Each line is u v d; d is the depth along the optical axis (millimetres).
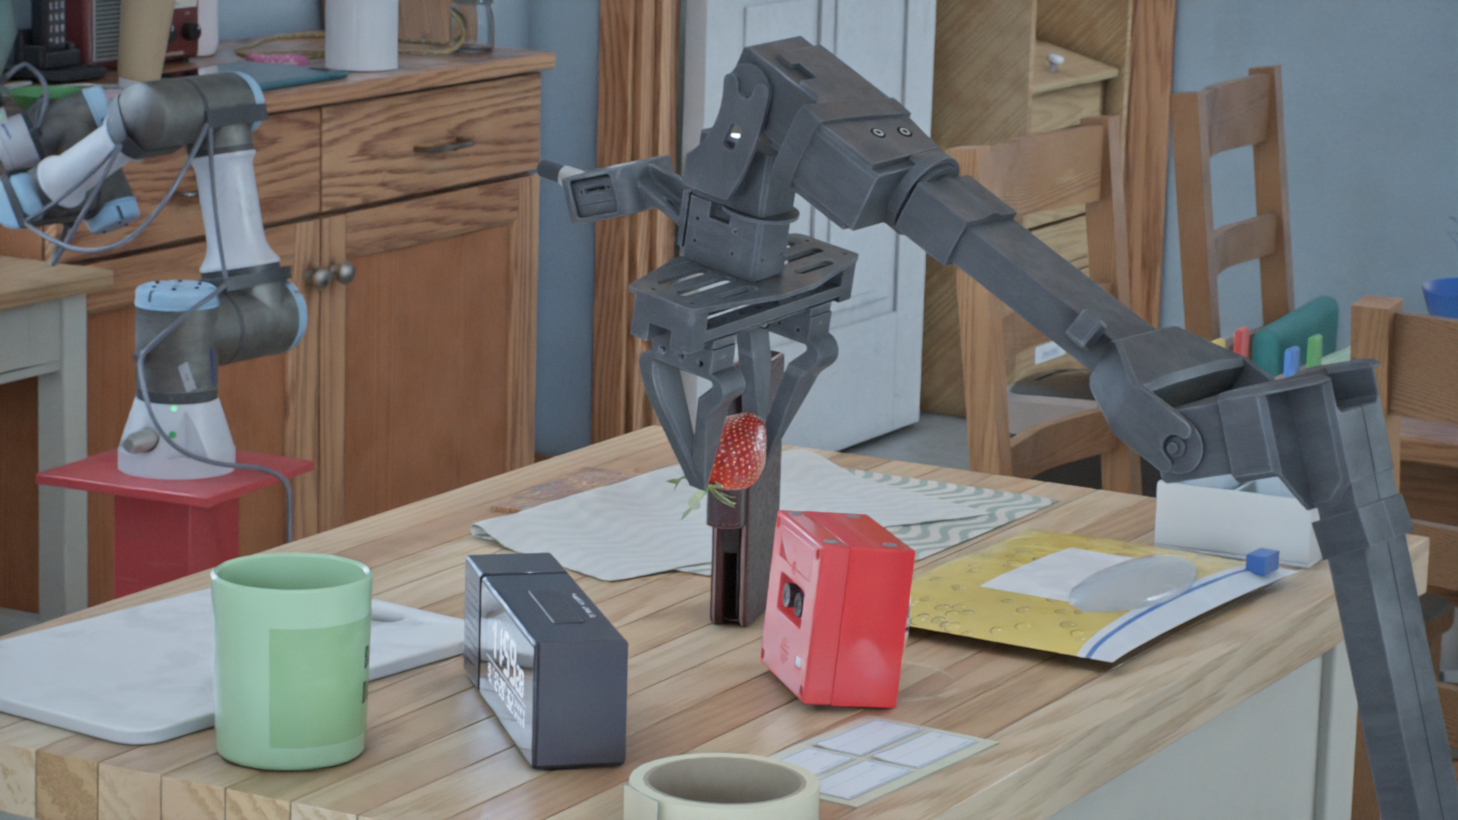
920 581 2334
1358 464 1755
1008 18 7191
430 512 2549
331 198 5205
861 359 7015
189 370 4229
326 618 1957
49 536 4644
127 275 4837
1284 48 5746
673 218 1969
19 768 2006
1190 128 4560
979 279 1852
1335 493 1750
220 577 1992
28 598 4816
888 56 6967
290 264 5141
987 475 2711
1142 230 5888
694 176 1940
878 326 7060
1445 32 5622
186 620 2225
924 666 2207
